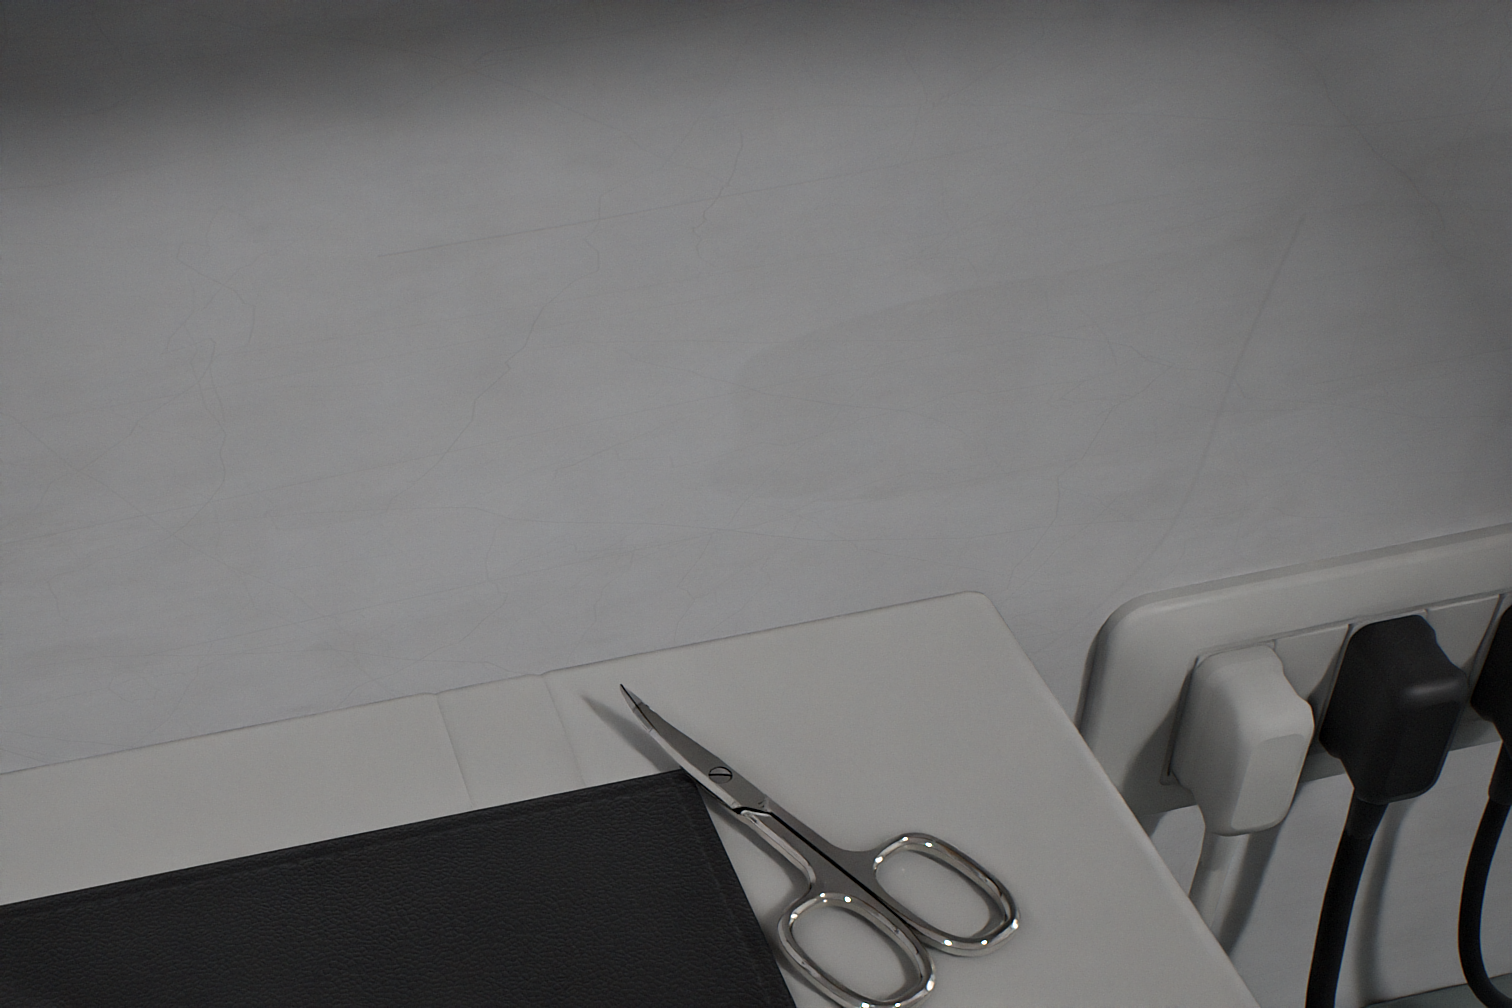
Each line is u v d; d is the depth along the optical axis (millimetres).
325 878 381
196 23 382
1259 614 548
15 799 402
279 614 479
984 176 446
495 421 458
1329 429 520
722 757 403
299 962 366
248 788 402
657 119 418
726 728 409
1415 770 565
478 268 431
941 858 380
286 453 450
